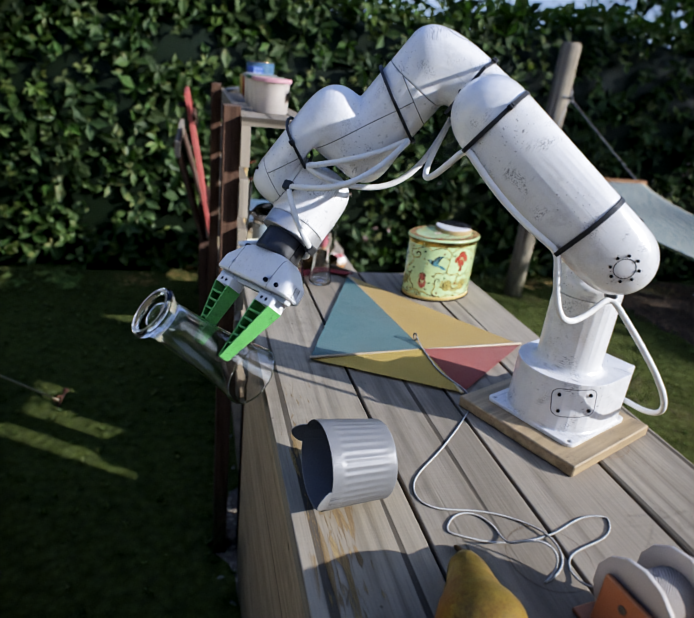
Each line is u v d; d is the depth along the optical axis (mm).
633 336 655
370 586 501
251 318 709
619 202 553
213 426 2210
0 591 1464
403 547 547
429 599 495
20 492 1788
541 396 720
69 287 3303
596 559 558
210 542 1683
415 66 637
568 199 554
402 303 1121
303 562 518
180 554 1631
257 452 1031
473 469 669
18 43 3094
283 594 727
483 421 766
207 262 2540
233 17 3266
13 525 1665
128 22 3149
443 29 637
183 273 3706
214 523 1602
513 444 724
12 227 3453
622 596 447
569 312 694
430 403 795
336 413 748
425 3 3865
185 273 3710
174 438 2117
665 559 474
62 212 3453
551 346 722
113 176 3484
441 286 1151
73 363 2534
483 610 401
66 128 3310
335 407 761
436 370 874
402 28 3789
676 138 4238
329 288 1170
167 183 3553
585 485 663
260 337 930
